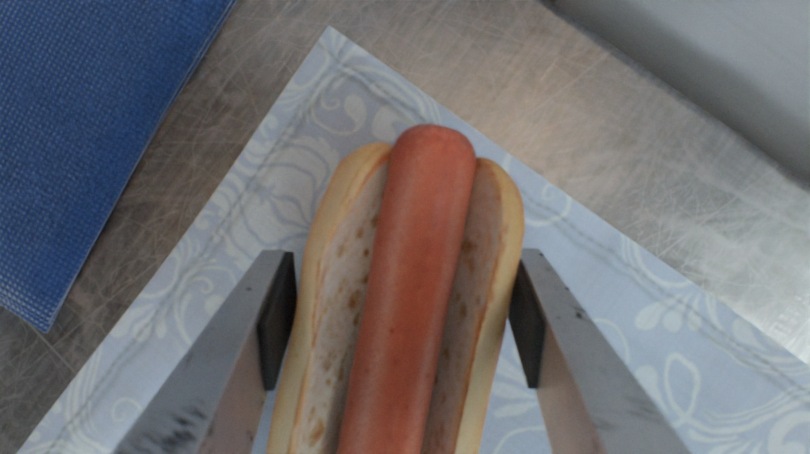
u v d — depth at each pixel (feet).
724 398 0.515
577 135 0.525
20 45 0.530
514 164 0.524
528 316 0.405
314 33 0.533
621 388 0.313
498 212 0.403
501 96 0.527
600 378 0.321
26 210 0.529
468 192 0.407
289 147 0.530
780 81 0.539
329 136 0.529
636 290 0.519
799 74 0.513
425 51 0.530
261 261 0.454
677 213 0.521
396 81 0.528
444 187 0.389
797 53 0.491
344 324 0.446
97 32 0.527
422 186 0.388
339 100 0.529
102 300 0.537
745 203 0.519
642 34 0.622
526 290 0.422
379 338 0.405
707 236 0.520
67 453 0.533
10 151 0.529
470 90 0.528
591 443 0.291
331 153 0.529
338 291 0.432
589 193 0.524
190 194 0.535
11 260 0.529
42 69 0.529
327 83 0.530
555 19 0.527
